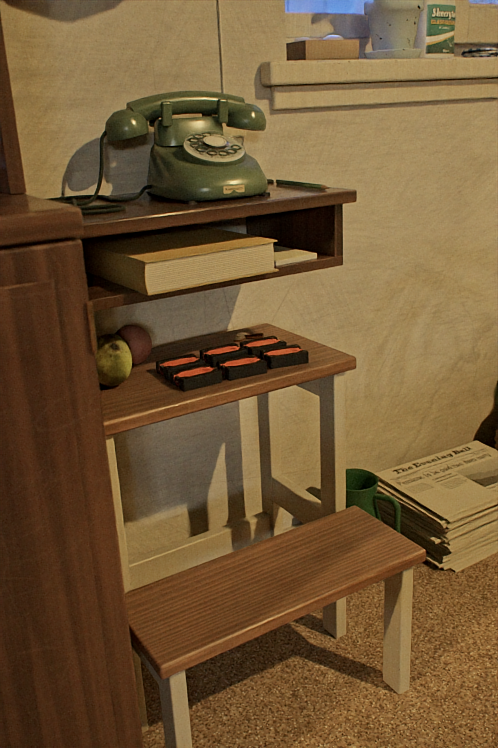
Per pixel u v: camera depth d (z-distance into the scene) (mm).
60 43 1047
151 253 952
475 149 1519
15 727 732
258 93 1229
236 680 1187
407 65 1329
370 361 1524
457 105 1463
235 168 999
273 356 1068
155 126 1073
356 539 1095
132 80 1115
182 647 893
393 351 1551
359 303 1467
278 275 1044
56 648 733
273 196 1020
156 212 919
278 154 1280
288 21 1410
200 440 1355
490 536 1478
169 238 1057
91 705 774
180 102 1061
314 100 1273
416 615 1315
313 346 1159
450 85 1422
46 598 712
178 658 876
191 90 1167
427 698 1132
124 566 997
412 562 1054
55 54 1048
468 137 1501
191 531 1400
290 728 1090
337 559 1050
